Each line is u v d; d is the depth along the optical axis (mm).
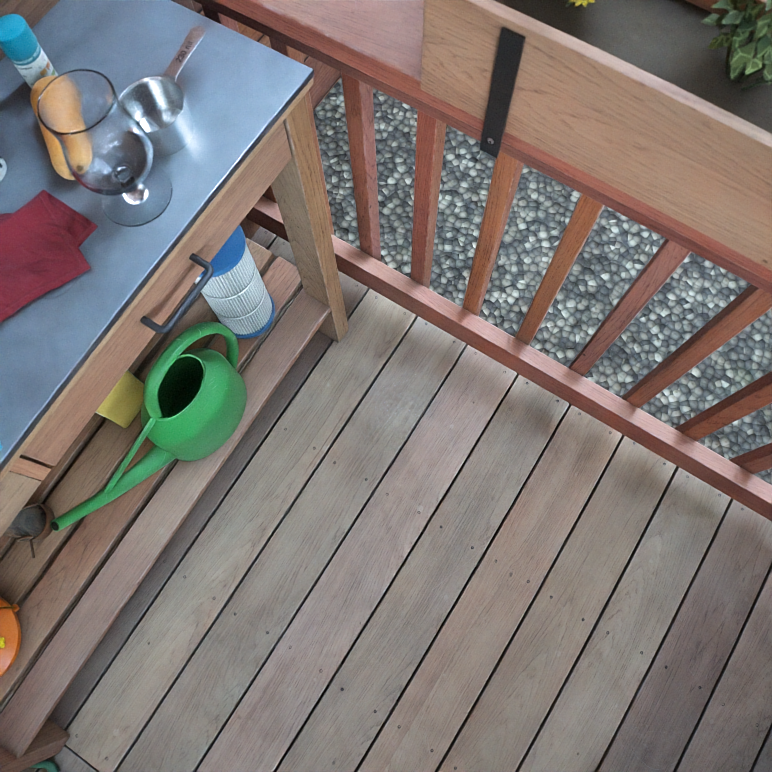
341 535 1524
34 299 743
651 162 657
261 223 1635
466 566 1499
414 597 1482
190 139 800
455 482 1554
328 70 1817
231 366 1304
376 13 803
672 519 1518
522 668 1433
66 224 769
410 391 1620
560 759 1378
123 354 818
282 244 1743
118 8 866
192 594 1492
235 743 1400
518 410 1601
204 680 1439
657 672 1423
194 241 826
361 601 1481
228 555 1516
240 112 810
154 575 1506
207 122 807
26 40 753
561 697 1414
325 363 1645
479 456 1571
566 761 1376
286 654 1451
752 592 1466
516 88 676
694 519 1516
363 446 1583
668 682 1417
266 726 1409
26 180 790
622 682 1419
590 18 646
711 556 1492
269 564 1509
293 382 1633
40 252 755
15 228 759
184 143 792
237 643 1460
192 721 1415
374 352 1651
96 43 849
